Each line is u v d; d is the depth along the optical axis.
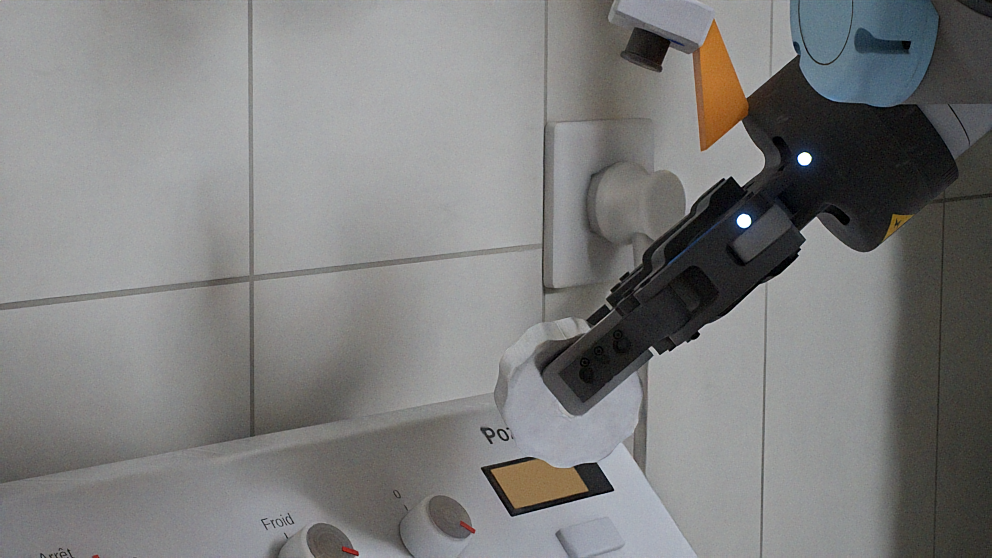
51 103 0.897
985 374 1.505
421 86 1.061
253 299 0.989
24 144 0.888
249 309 0.988
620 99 1.178
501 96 1.106
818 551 1.362
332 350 1.029
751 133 0.882
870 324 1.387
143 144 0.935
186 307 0.960
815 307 1.338
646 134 1.182
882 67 0.730
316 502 0.891
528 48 1.118
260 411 0.997
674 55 1.212
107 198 0.922
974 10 0.718
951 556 1.488
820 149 0.837
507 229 1.117
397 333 1.062
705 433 1.261
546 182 1.134
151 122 0.937
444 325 1.086
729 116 0.861
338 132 1.021
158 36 0.936
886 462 1.415
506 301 1.120
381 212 1.047
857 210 0.842
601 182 1.142
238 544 0.851
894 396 1.416
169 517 0.839
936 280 1.445
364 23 1.029
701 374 1.254
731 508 1.287
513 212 1.119
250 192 0.983
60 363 0.910
